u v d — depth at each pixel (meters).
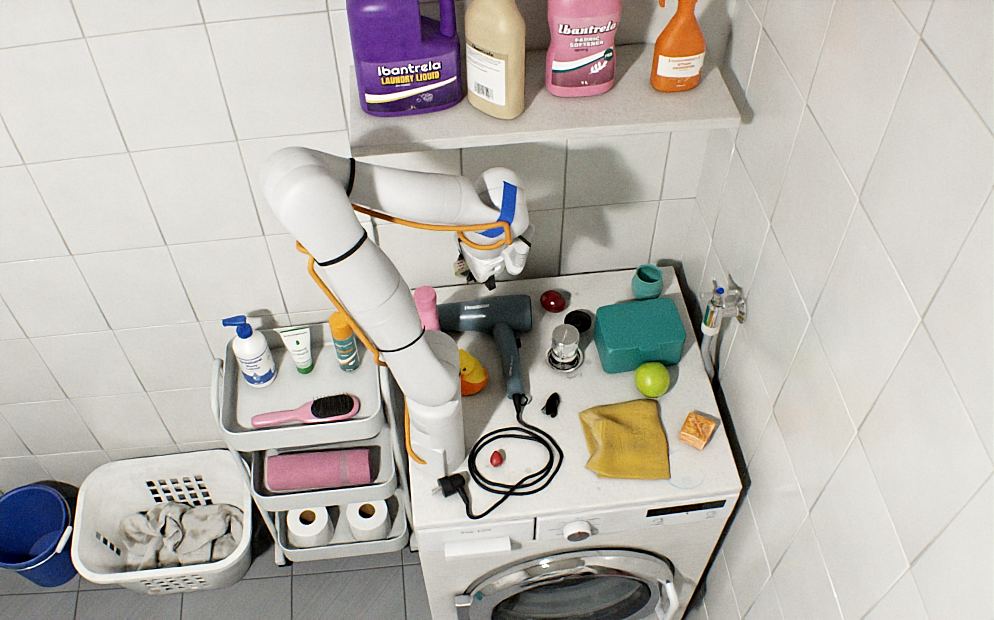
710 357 1.734
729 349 1.730
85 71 1.443
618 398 1.733
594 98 1.437
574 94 1.430
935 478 0.995
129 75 1.462
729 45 1.549
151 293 1.886
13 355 1.990
